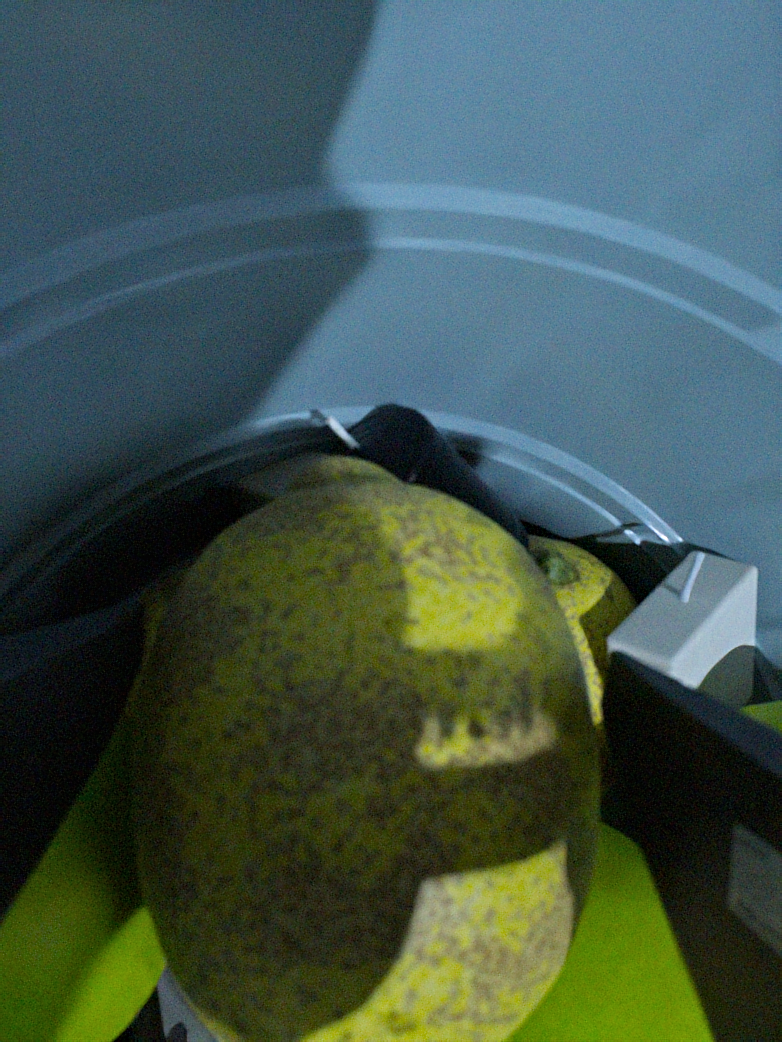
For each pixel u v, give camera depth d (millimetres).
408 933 83
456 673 93
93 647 90
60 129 84
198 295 119
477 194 121
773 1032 70
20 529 152
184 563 243
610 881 132
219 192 106
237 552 106
